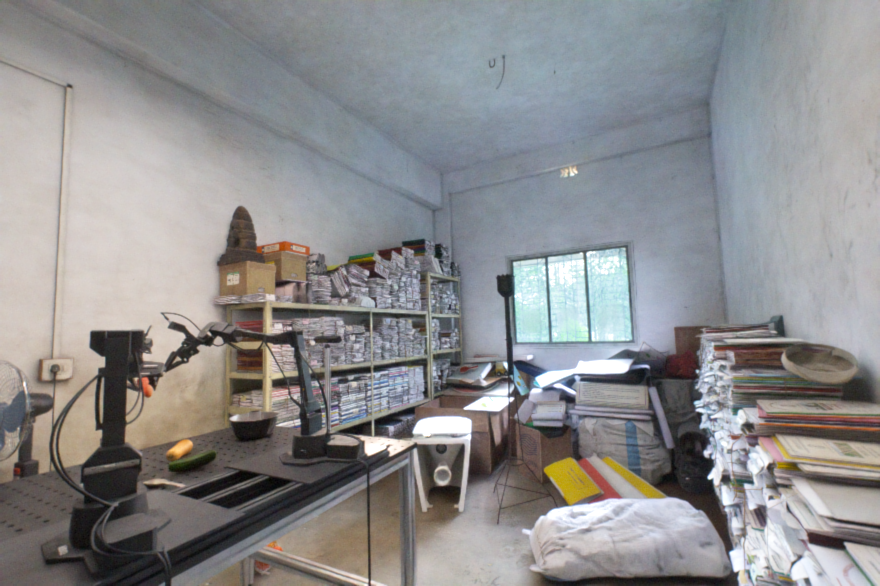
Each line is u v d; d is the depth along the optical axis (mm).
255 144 3250
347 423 3268
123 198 2414
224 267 2849
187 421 2648
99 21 2240
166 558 734
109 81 2392
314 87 3660
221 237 2942
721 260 4058
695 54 3396
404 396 4029
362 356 3537
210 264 2856
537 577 2050
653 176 4418
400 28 3005
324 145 3731
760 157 2393
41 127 2109
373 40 3119
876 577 668
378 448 1427
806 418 1174
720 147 3703
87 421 2194
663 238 4334
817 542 816
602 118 4388
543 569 1989
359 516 2804
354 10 2825
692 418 3427
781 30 1873
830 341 1592
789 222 1967
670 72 3627
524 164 5122
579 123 4479
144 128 2541
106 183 2344
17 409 1668
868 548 748
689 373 3544
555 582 2005
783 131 1953
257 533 983
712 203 4127
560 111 4220
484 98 3942
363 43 3147
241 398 2818
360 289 3730
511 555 2258
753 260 2766
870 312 1270
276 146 3432
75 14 2155
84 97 2280
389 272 4107
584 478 2986
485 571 2115
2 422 1631
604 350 4569
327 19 2898
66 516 1049
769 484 1098
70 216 2189
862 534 782
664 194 4353
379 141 4496
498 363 4711
